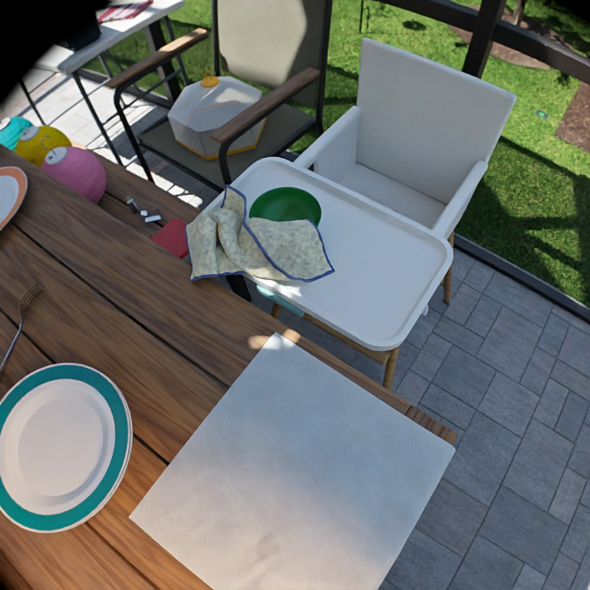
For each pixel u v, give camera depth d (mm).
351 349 1392
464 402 1323
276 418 547
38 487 484
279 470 518
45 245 665
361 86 792
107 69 1704
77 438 515
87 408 534
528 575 1097
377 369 1363
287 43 1108
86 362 574
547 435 1280
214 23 1184
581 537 1142
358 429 544
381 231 676
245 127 982
